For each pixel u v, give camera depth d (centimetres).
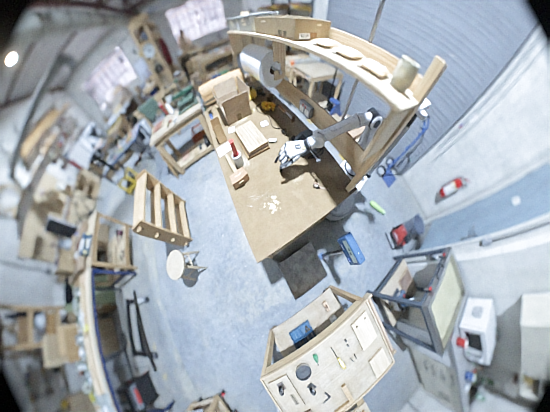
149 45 122.1
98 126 240.6
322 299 123.6
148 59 184.3
